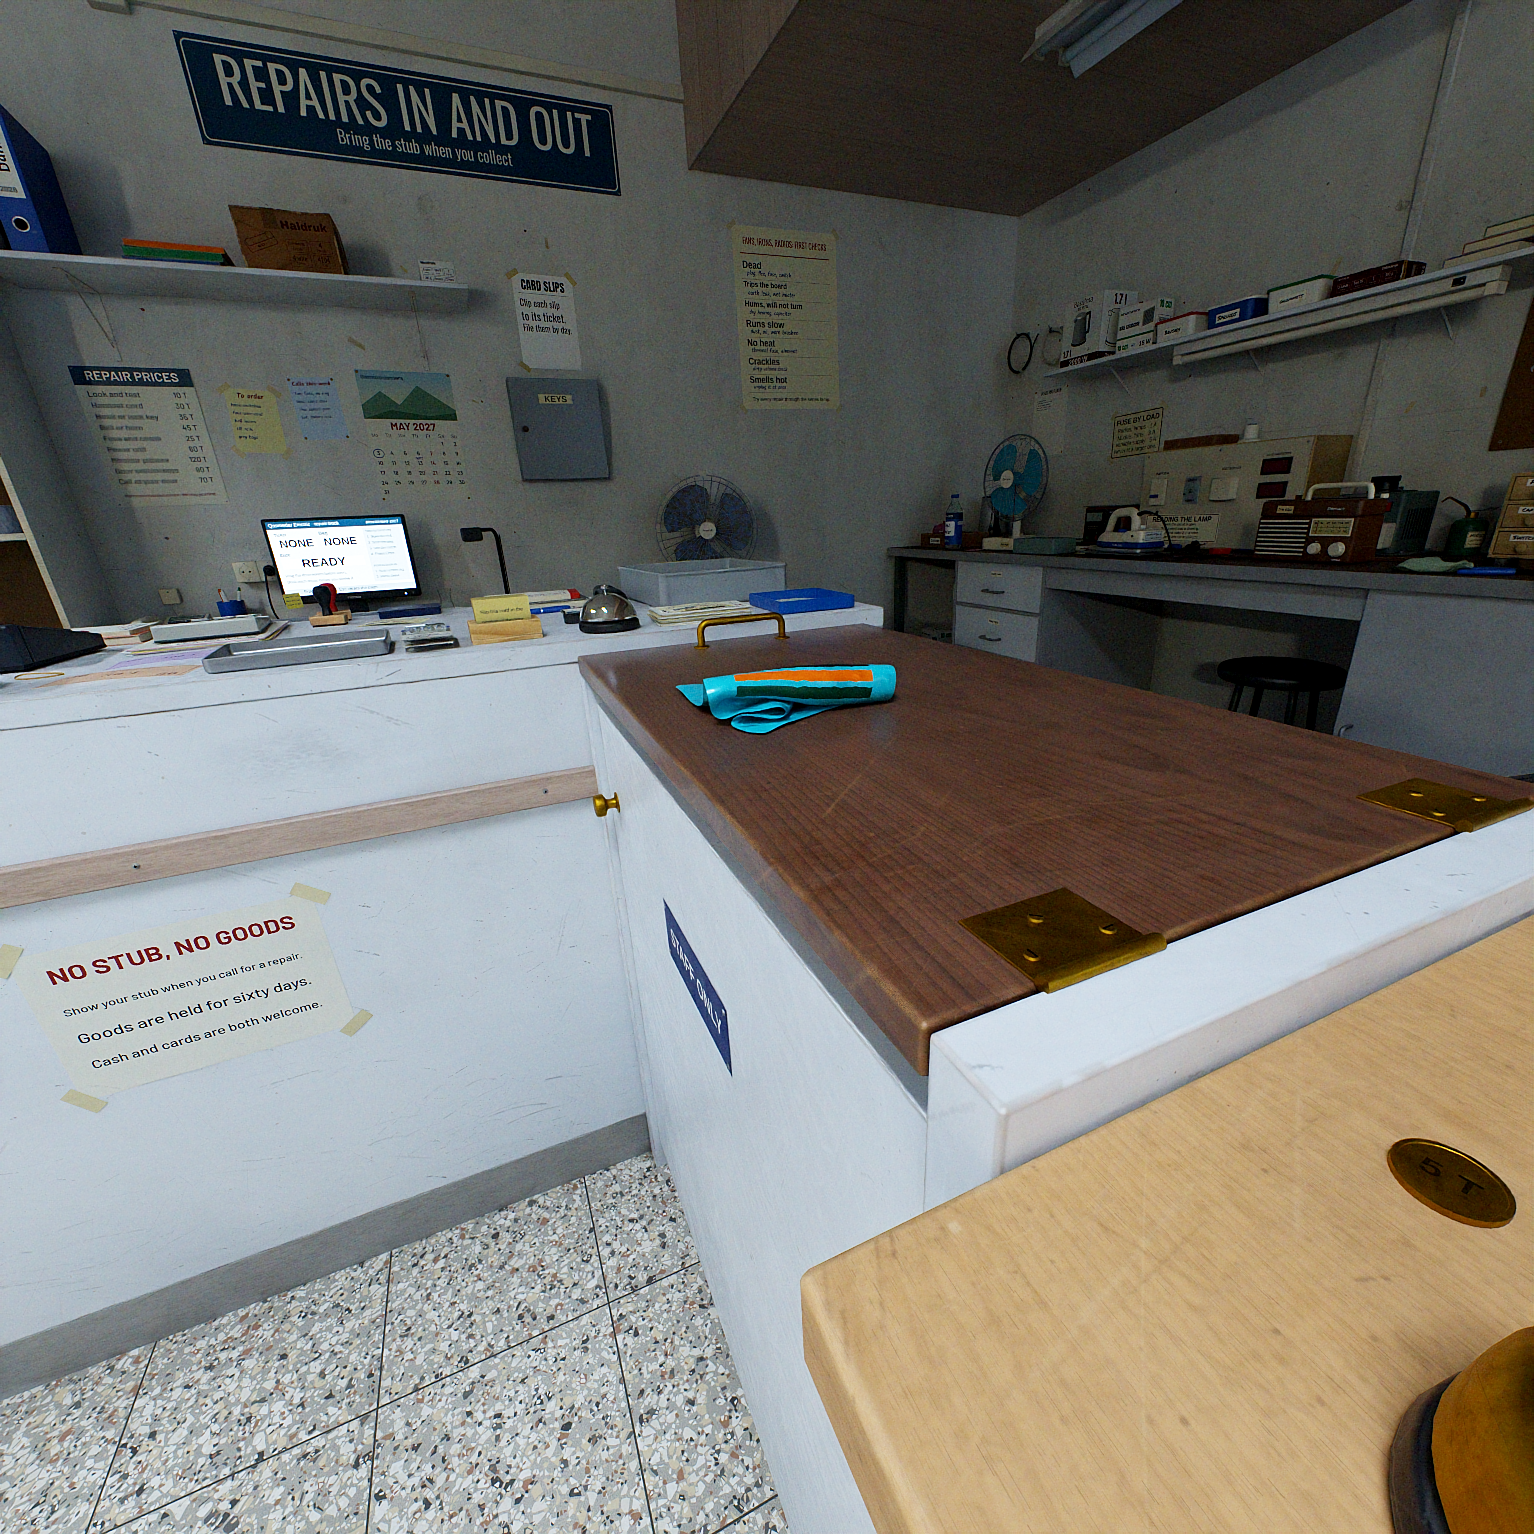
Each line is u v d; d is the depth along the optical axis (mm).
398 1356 963
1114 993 253
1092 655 2761
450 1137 1086
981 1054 228
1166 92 2236
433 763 905
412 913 954
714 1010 602
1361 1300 173
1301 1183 202
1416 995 275
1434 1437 133
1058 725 555
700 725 597
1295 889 316
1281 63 2111
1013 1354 165
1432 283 1770
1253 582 1881
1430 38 1845
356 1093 1002
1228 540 2382
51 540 2031
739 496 2754
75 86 1945
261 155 2134
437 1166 1093
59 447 2154
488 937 1009
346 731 853
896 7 1800
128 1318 968
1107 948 276
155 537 2310
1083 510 3136
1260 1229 190
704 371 2833
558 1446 862
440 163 2304
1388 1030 258
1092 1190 203
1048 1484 143
